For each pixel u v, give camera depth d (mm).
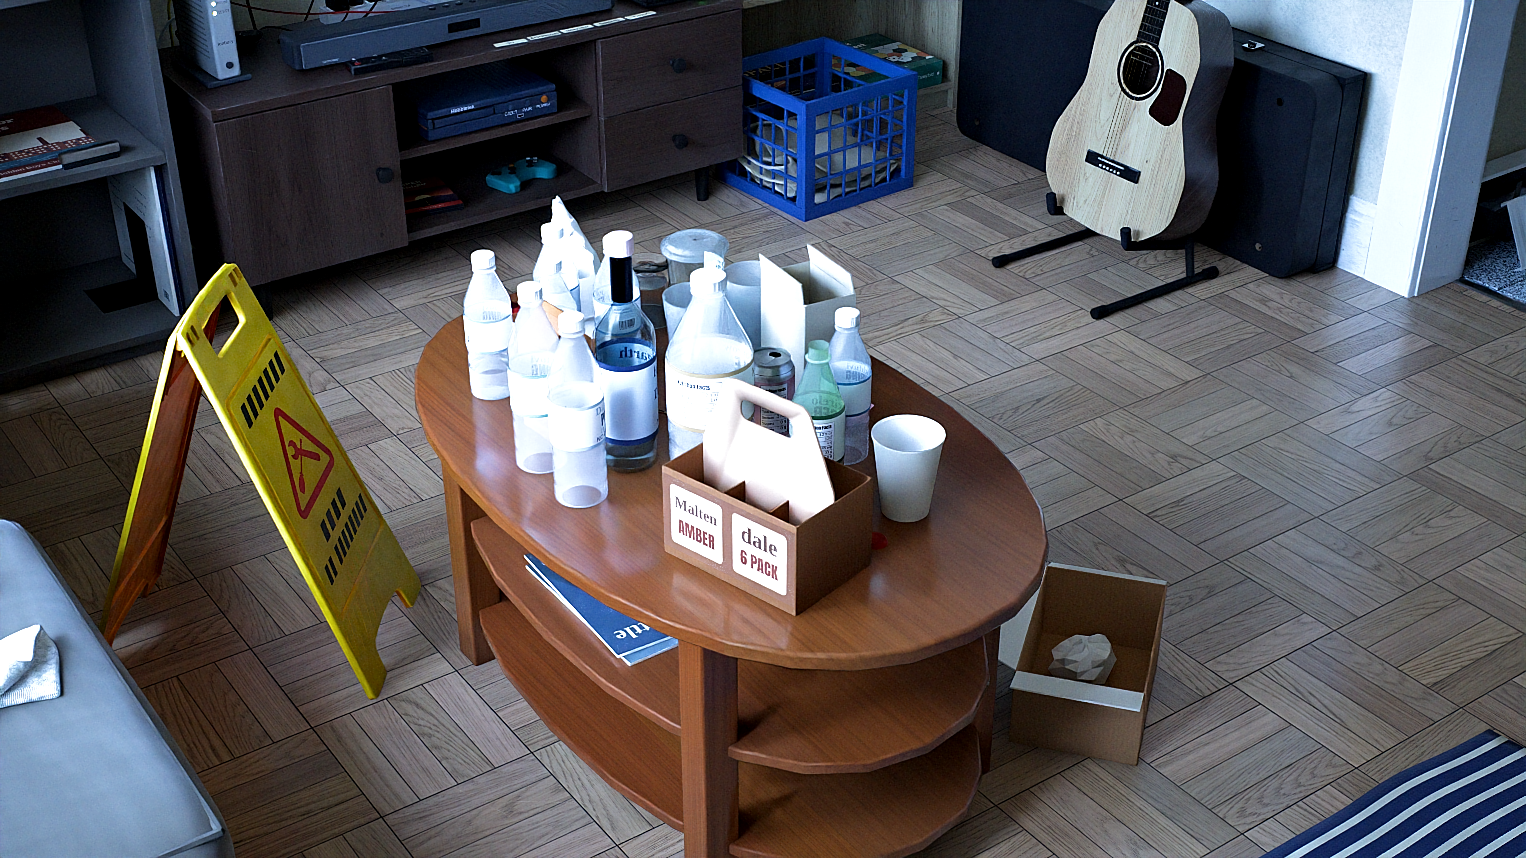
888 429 2292
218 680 2762
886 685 2337
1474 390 3518
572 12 3917
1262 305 3831
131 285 3804
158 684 2754
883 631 2091
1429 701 2714
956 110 4631
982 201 4300
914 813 2361
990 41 4450
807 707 2299
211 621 2889
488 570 2721
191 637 2854
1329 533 3097
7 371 3490
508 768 2589
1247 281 3929
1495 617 2892
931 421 2283
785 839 2320
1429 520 3130
